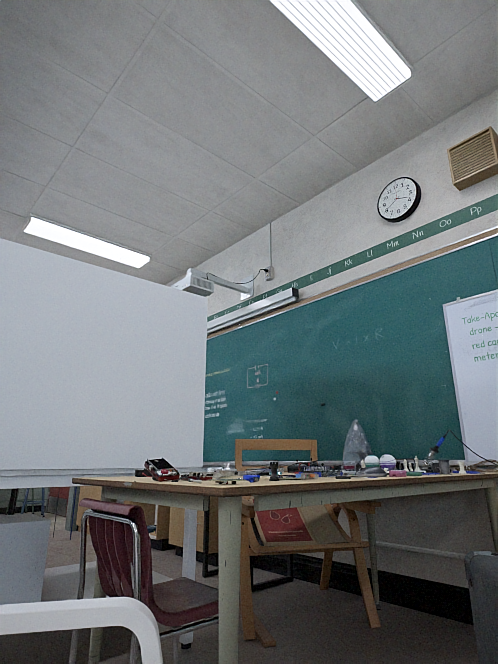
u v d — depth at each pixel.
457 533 2.250
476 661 1.720
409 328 2.681
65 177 3.349
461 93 2.602
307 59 2.375
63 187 3.470
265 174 3.325
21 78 2.486
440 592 2.245
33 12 2.121
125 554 1.224
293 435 3.236
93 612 0.696
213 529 3.367
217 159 3.156
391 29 2.214
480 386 2.281
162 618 1.156
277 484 1.002
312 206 3.597
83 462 1.729
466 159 2.545
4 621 0.667
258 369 3.689
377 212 3.066
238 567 0.969
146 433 1.934
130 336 1.994
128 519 1.165
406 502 2.489
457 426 2.345
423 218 2.774
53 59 2.370
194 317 2.260
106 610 0.700
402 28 2.209
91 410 1.798
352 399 2.898
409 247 2.810
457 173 2.551
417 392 2.558
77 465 1.712
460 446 2.313
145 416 1.950
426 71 2.454
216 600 1.299
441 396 2.444
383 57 2.280
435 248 2.668
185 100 2.641
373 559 2.396
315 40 2.187
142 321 2.053
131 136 2.930
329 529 2.354
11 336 1.664
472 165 2.489
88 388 1.811
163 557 3.638
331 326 3.165
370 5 2.096
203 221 3.970
